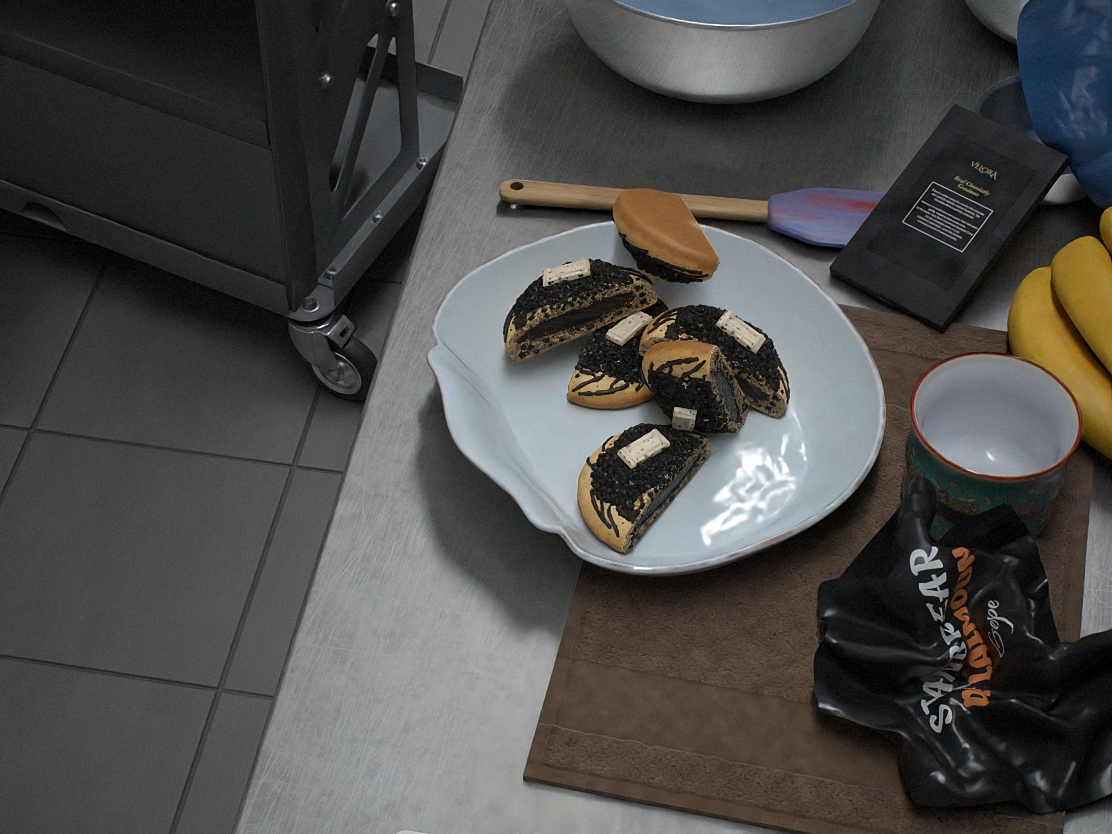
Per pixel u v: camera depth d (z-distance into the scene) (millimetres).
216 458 2358
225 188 2242
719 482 1149
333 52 2208
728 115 1368
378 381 1211
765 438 1170
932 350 1225
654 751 1042
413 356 1224
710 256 1153
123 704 2140
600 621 1094
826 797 1026
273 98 2115
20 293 2526
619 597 1105
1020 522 1089
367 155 2509
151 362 2453
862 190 1321
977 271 1236
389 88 2591
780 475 1152
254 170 2199
